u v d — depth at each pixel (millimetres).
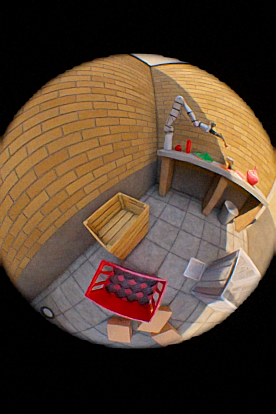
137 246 772
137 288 463
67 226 505
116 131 524
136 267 620
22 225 177
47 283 266
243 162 356
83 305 259
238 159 402
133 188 1050
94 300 213
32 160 174
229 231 642
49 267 351
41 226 315
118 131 537
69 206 484
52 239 400
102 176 631
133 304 308
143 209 615
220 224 763
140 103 491
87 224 525
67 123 235
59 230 448
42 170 253
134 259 676
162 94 447
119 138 582
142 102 493
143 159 973
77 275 511
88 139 403
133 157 821
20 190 153
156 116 765
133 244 684
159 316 175
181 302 285
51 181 325
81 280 479
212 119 362
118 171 746
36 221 279
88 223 531
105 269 602
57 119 169
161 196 1278
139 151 856
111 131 493
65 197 439
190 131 667
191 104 381
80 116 264
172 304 294
